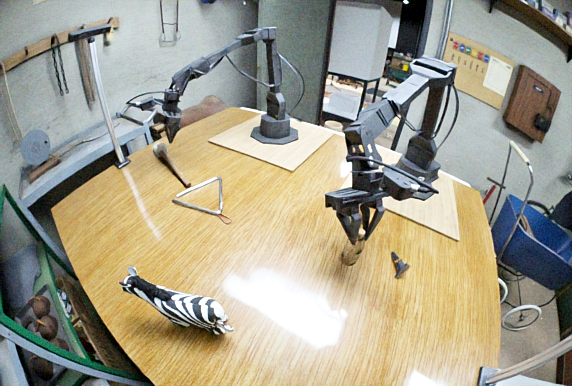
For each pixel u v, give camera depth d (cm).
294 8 117.8
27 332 21.1
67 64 64.2
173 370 27.6
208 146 83.9
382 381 28.1
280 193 64.3
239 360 30.9
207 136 90.9
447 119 151.4
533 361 13.9
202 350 31.4
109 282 37.7
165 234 49.9
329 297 41.1
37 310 41.4
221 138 87.3
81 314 73.7
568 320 62.0
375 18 183.8
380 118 36.6
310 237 52.7
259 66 127.0
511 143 75.3
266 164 75.6
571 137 72.1
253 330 35.3
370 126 35.1
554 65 57.1
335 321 37.3
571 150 76.4
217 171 71.0
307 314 38.3
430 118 52.9
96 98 91.5
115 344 76.7
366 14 185.9
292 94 169.9
